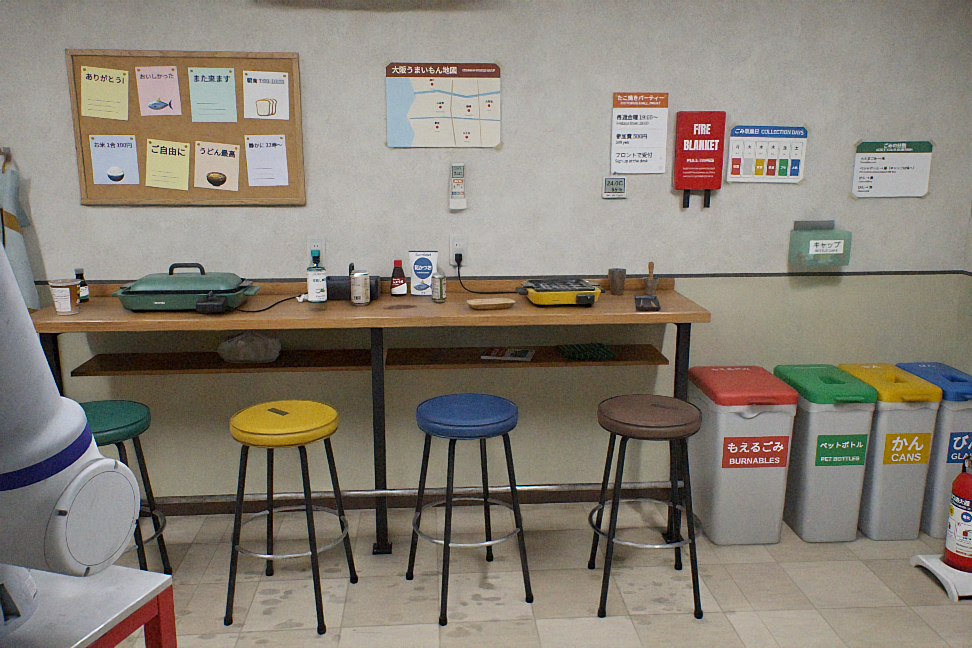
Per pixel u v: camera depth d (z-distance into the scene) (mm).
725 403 3019
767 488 3117
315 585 2583
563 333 3371
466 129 3163
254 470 3396
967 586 2814
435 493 3042
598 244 3305
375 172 3182
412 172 3192
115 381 3277
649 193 3277
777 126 3250
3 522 1095
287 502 3432
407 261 3263
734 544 3162
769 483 3112
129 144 3078
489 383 3392
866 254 3396
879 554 3106
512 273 3304
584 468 3502
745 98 3228
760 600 2792
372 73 3106
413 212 3225
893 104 3275
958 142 3326
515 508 2717
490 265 3290
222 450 3368
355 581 2888
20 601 1268
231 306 2892
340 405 3365
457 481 3472
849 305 3436
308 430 2520
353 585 2878
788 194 3320
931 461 3203
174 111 3064
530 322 2868
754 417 3046
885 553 3113
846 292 3423
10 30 2987
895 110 3281
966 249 3415
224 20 3031
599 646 2537
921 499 3176
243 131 3100
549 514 3417
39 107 3047
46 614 1294
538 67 3146
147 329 2776
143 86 3040
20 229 3048
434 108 3139
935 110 3293
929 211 3377
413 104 3130
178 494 3393
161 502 2971
